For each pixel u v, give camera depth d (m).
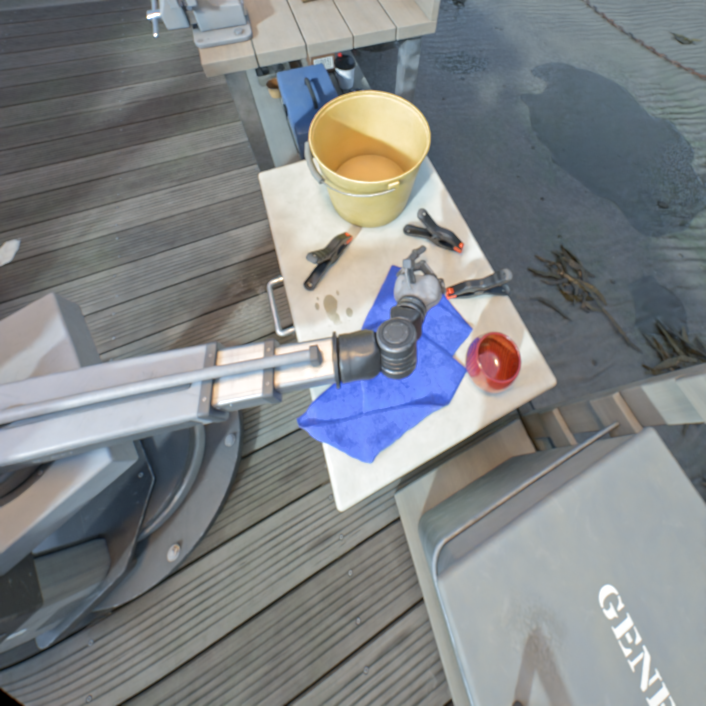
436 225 0.910
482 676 0.434
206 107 1.917
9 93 1.866
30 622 0.675
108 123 1.796
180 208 1.549
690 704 0.434
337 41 0.944
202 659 0.872
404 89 1.212
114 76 1.997
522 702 0.426
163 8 0.820
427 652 0.899
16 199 1.529
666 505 0.534
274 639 0.894
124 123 1.803
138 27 2.273
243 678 0.860
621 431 0.722
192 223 1.512
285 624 0.907
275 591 0.935
